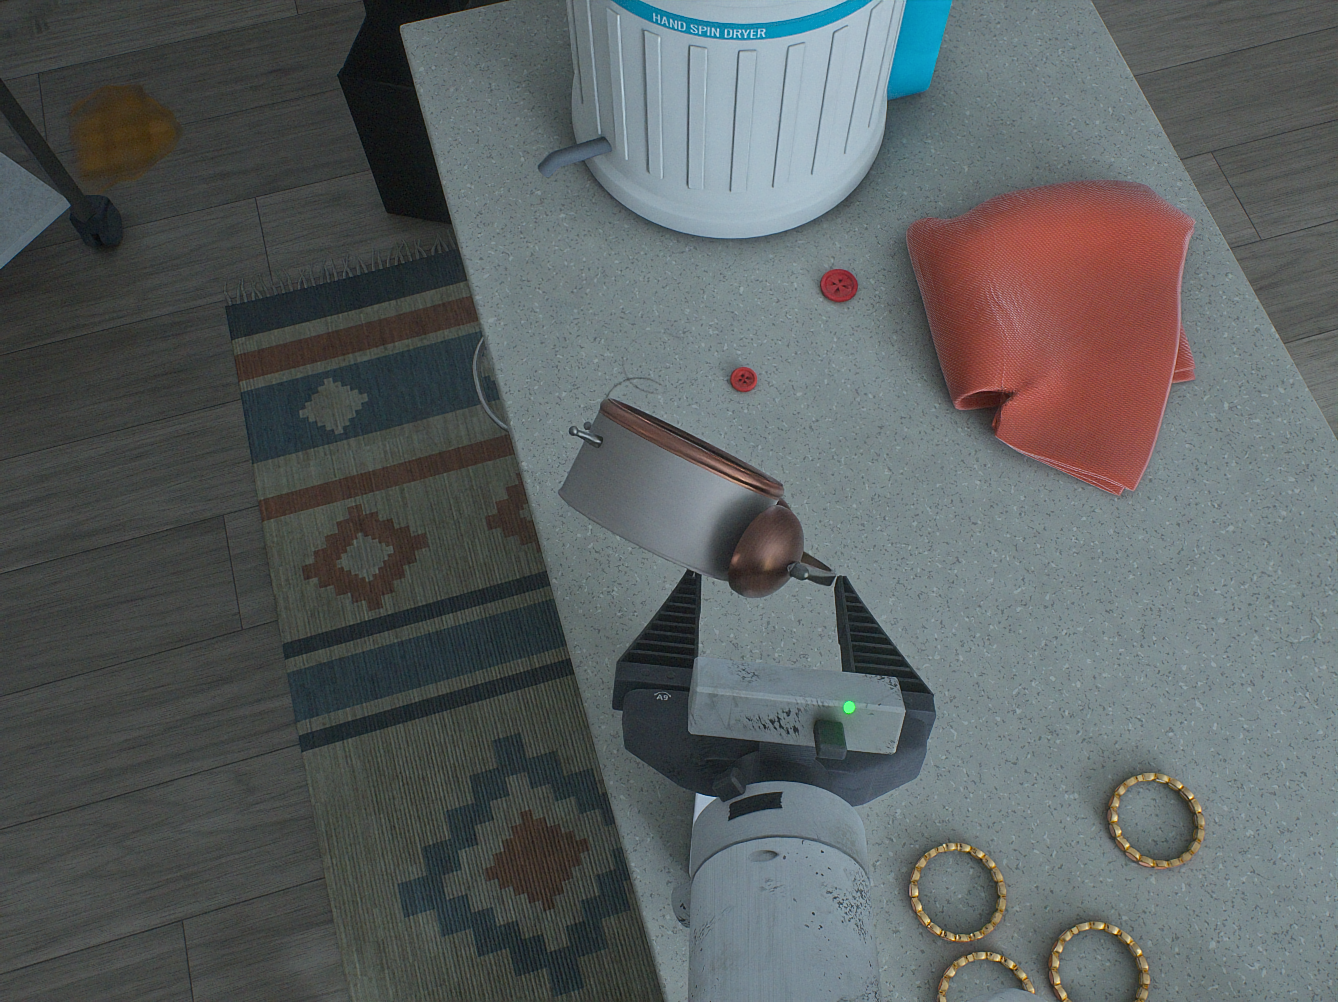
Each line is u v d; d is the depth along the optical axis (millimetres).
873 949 482
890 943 812
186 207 2146
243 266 2098
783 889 478
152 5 2324
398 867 1711
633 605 903
